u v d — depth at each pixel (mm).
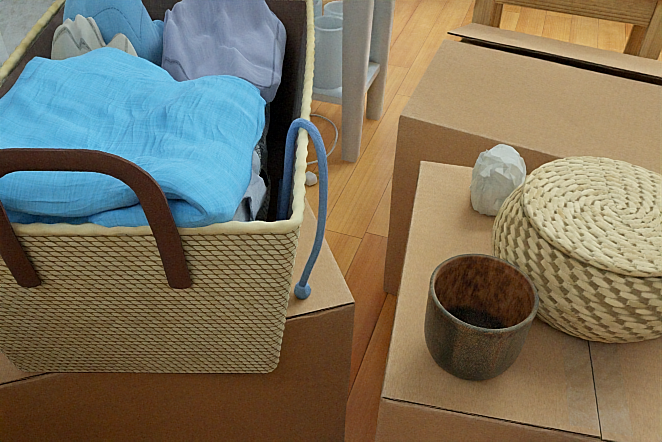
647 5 1018
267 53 624
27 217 398
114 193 371
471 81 878
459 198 710
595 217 527
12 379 512
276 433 688
